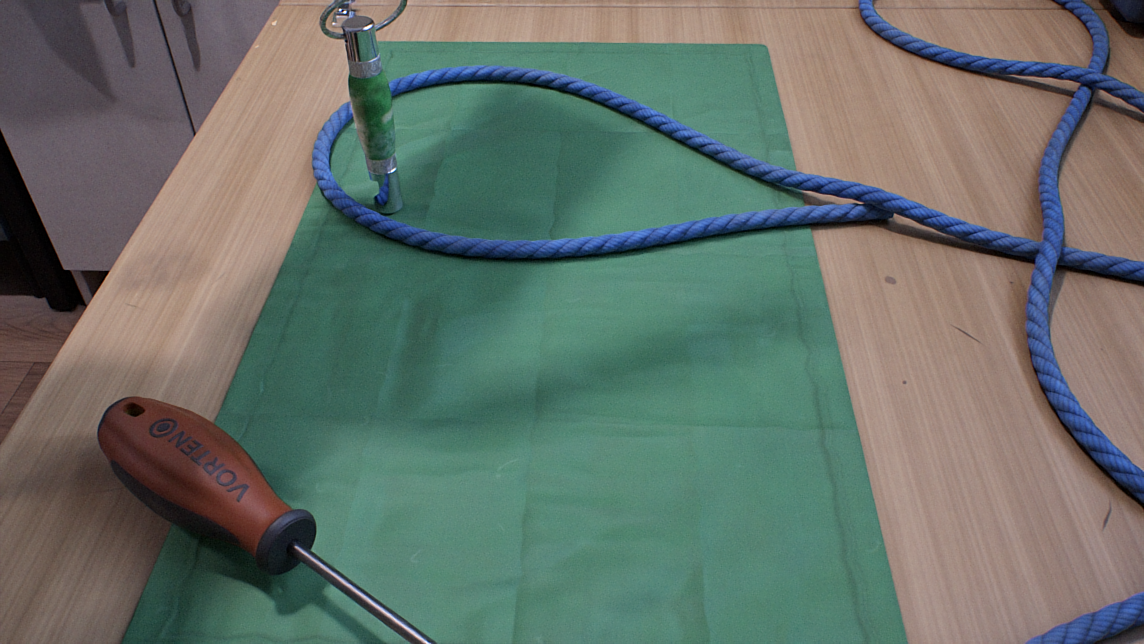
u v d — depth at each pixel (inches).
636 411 11.83
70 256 64.22
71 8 52.65
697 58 18.68
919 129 16.67
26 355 64.97
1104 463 10.96
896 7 20.37
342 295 13.54
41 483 11.18
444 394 12.06
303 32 19.86
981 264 13.90
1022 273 13.74
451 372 12.35
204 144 16.67
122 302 13.57
